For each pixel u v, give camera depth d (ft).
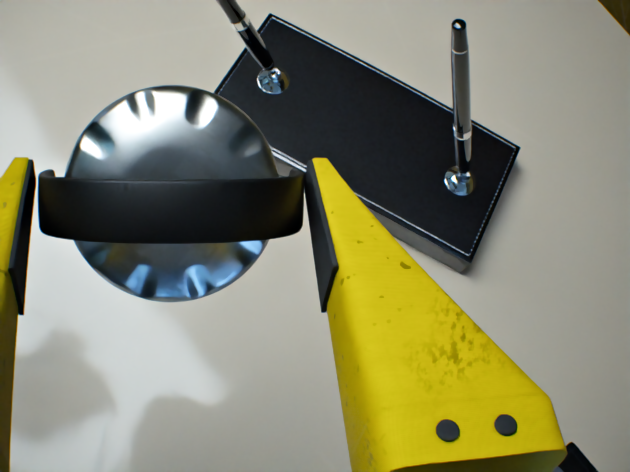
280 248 1.690
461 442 0.447
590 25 2.073
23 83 1.715
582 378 1.709
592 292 1.787
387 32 1.932
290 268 1.679
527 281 1.766
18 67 1.727
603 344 1.747
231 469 1.515
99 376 1.530
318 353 1.627
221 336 1.603
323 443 1.564
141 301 1.598
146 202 0.510
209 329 1.604
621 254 1.837
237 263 0.666
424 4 1.985
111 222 0.511
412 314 0.515
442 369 0.483
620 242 1.848
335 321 0.552
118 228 0.512
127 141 0.631
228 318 1.619
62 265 1.592
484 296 1.735
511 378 0.484
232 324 1.616
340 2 1.939
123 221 0.511
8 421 0.472
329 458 1.556
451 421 0.453
